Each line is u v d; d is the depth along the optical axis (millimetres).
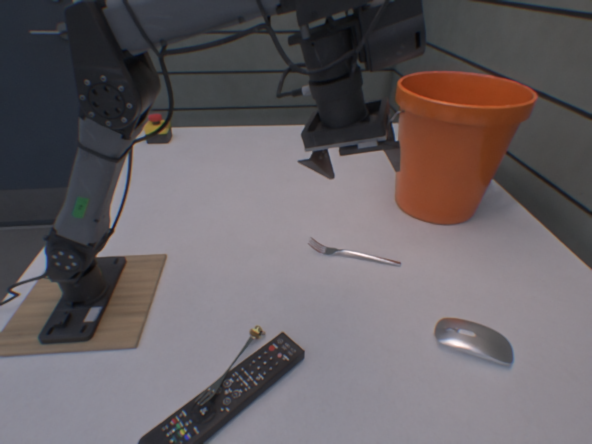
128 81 389
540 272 700
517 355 550
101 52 369
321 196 922
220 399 468
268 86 1803
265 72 1778
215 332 579
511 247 761
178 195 919
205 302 630
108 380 511
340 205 888
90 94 393
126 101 397
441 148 710
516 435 456
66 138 1855
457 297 645
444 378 518
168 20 367
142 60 451
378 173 1027
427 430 460
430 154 730
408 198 828
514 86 770
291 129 1296
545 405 487
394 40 373
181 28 372
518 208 885
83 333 552
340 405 485
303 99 1857
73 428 458
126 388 501
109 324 579
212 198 909
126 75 387
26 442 444
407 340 570
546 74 867
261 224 820
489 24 1065
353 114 423
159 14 364
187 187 953
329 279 679
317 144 449
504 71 1012
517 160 994
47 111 1773
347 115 422
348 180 992
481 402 490
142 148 1150
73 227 508
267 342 564
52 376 515
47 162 1915
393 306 626
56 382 508
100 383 507
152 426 461
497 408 483
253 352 549
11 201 2015
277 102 1852
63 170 1948
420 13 363
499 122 650
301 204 890
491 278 685
